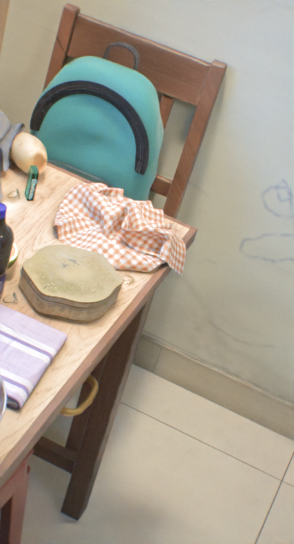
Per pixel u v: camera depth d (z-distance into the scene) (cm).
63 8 218.5
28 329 143.8
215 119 222.8
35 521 213.3
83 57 205.4
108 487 226.3
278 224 228.9
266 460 246.4
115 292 154.2
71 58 229.7
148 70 219.1
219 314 246.7
